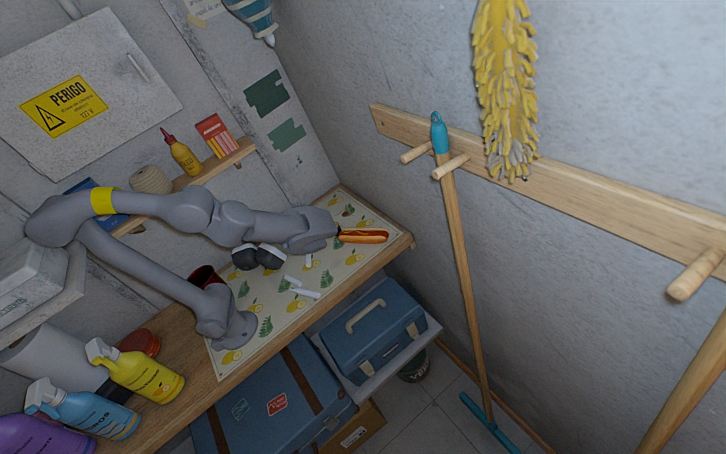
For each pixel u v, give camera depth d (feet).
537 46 1.087
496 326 2.860
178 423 2.567
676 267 1.174
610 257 1.385
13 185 2.529
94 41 2.199
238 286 3.359
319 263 3.204
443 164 1.601
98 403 2.418
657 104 0.919
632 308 1.462
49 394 2.219
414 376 4.794
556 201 1.357
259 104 3.200
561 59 1.052
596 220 1.255
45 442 2.364
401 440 4.500
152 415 2.680
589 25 0.933
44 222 1.902
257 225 2.281
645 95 0.929
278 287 3.169
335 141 3.263
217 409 3.943
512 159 1.225
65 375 2.753
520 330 2.523
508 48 1.001
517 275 2.068
